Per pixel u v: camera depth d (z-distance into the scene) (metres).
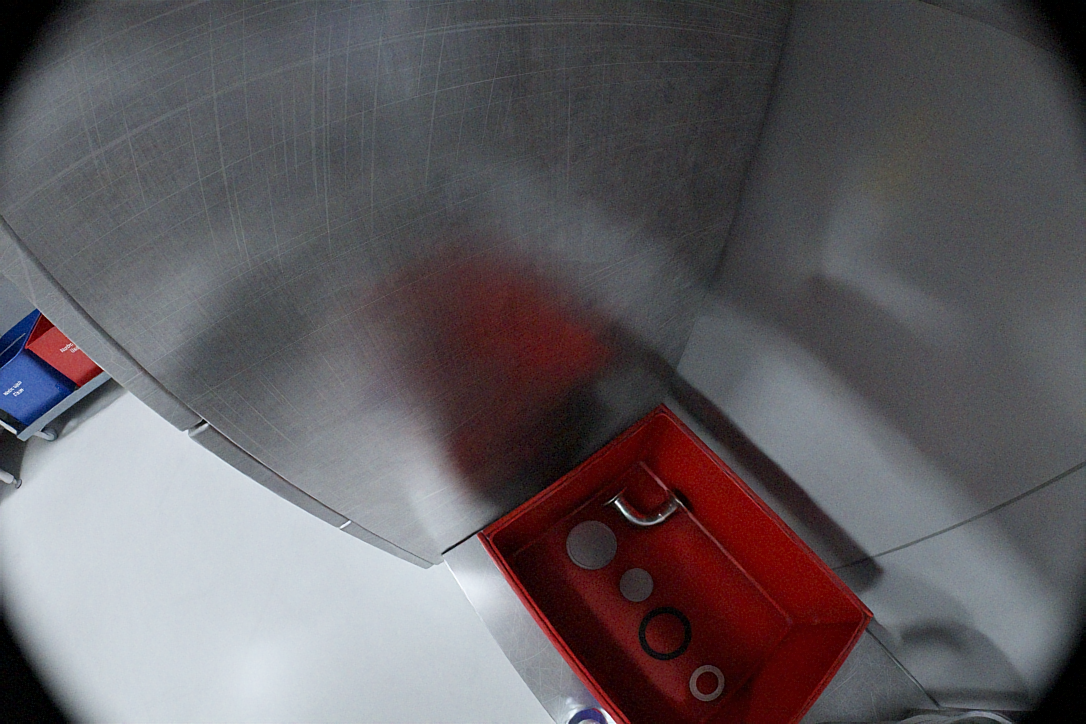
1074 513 0.160
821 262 0.344
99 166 0.073
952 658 0.310
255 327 0.155
